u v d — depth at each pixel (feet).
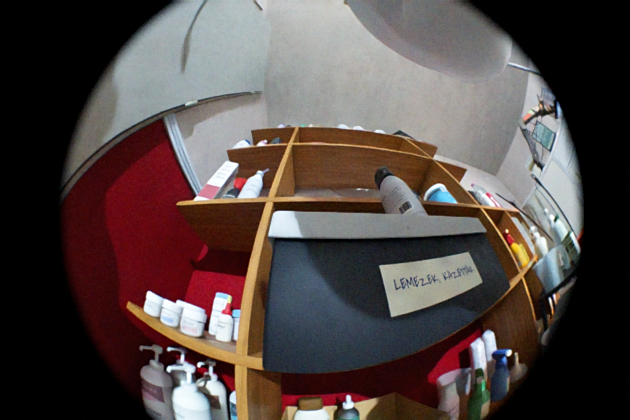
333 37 2.367
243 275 1.554
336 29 2.132
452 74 0.601
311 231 0.342
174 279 1.108
